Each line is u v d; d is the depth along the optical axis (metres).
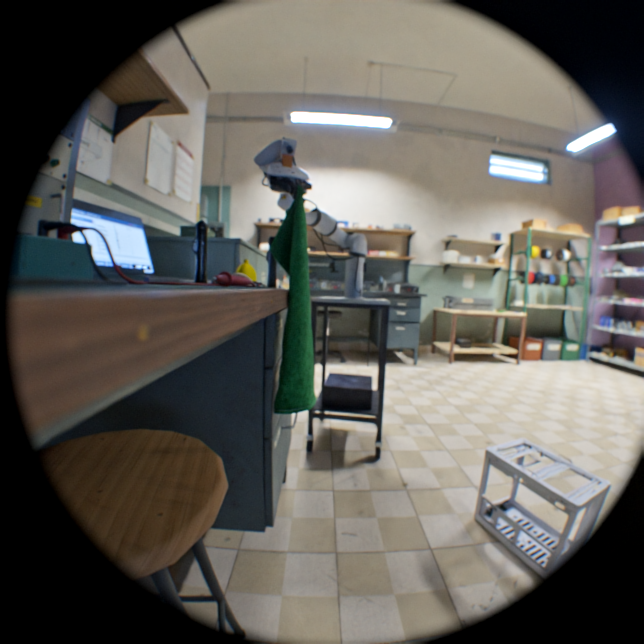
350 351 3.810
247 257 1.311
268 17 2.269
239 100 3.492
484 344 3.841
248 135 3.546
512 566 0.746
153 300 0.132
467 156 3.698
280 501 1.055
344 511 1.019
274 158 0.755
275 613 0.616
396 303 3.121
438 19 2.190
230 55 2.789
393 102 3.585
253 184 3.613
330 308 3.812
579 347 3.616
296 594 0.681
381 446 1.362
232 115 3.509
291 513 0.995
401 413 1.923
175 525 0.266
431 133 3.630
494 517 0.896
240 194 3.618
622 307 3.408
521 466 0.894
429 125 3.636
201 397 0.644
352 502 1.070
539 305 3.891
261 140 3.561
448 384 2.580
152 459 0.374
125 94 0.861
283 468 0.884
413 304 3.131
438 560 0.800
